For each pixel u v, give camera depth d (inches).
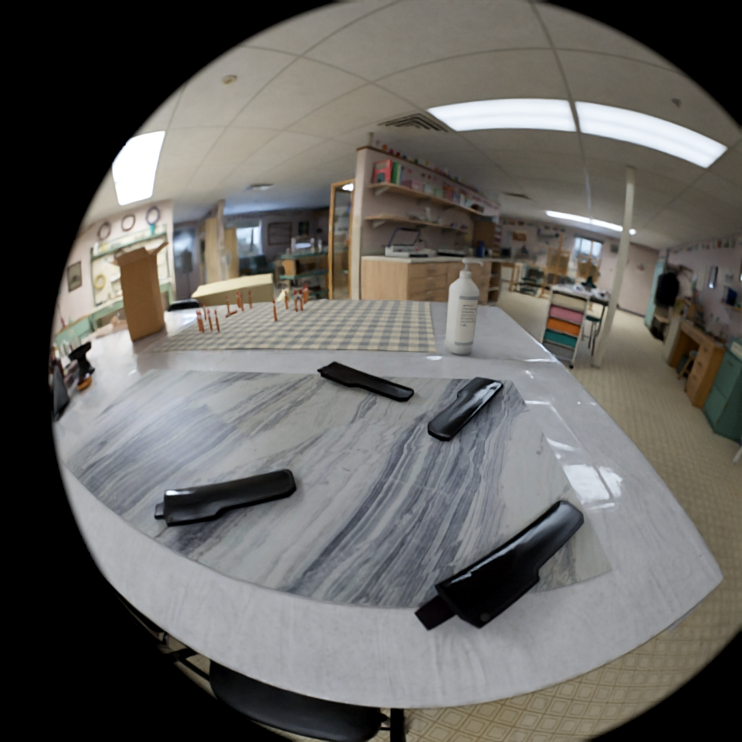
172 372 21.82
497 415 21.29
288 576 8.49
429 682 5.39
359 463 15.54
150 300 30.47
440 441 18.08
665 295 174.67
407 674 5.65
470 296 28.28
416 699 4.63
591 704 11.34
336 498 13.00
